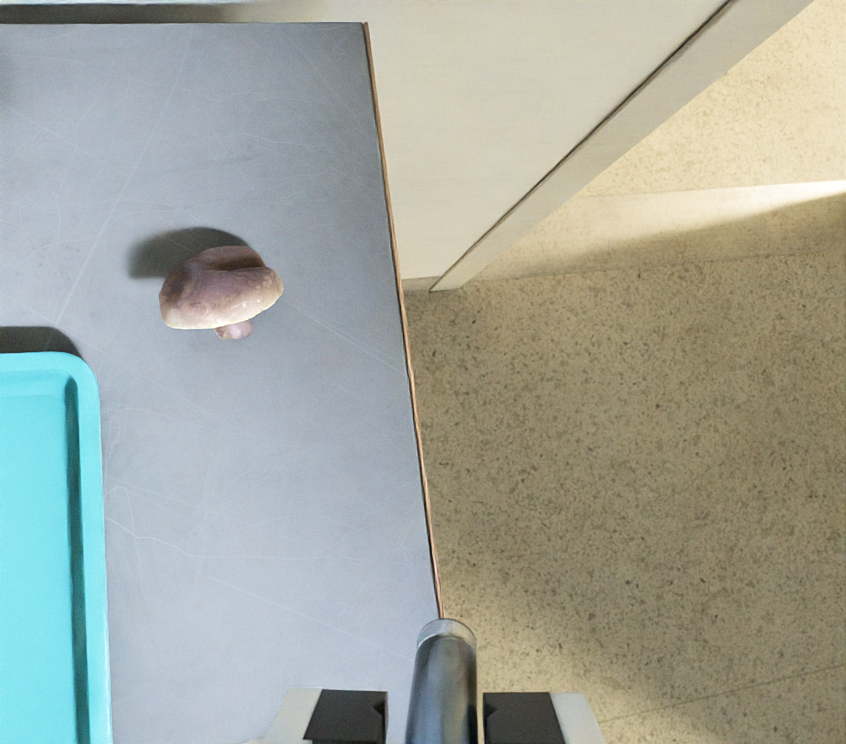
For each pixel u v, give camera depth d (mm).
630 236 1380
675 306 1387
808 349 1438
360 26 358
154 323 324
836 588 1397
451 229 900
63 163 323
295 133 346
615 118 588
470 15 419
